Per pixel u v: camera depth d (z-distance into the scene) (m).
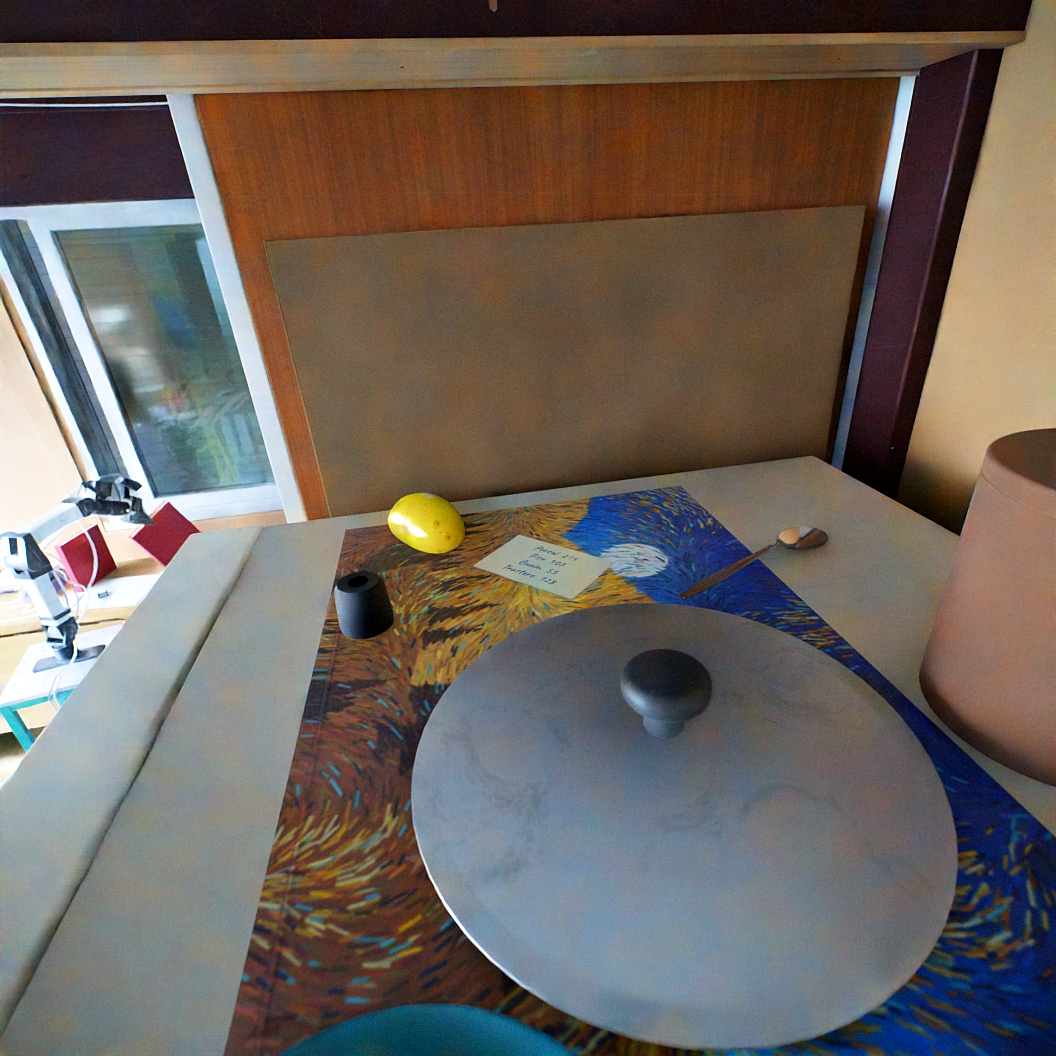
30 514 2.411
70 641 1.981
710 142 0.507
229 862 0.233
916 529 0.440
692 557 0.421
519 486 0.575
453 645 0.346
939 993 0.180
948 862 0.210
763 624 0.338
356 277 0.471
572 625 0.345
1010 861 0.215
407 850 0.232
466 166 0.481
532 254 0.488
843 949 0.186
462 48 0.352
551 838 0.220
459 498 0.568
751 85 0.494
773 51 0.395
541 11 0.355
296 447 0.554
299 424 0.545
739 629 0.333
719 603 0.369
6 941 0.209
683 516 0.480
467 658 0.335
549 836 0.220
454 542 0.433
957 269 0.488
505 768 0.250
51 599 1.931
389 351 0.499
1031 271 0.429
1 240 2.029
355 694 0.313
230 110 0.437
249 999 0.189
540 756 0.251
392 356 0.501
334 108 0.448
